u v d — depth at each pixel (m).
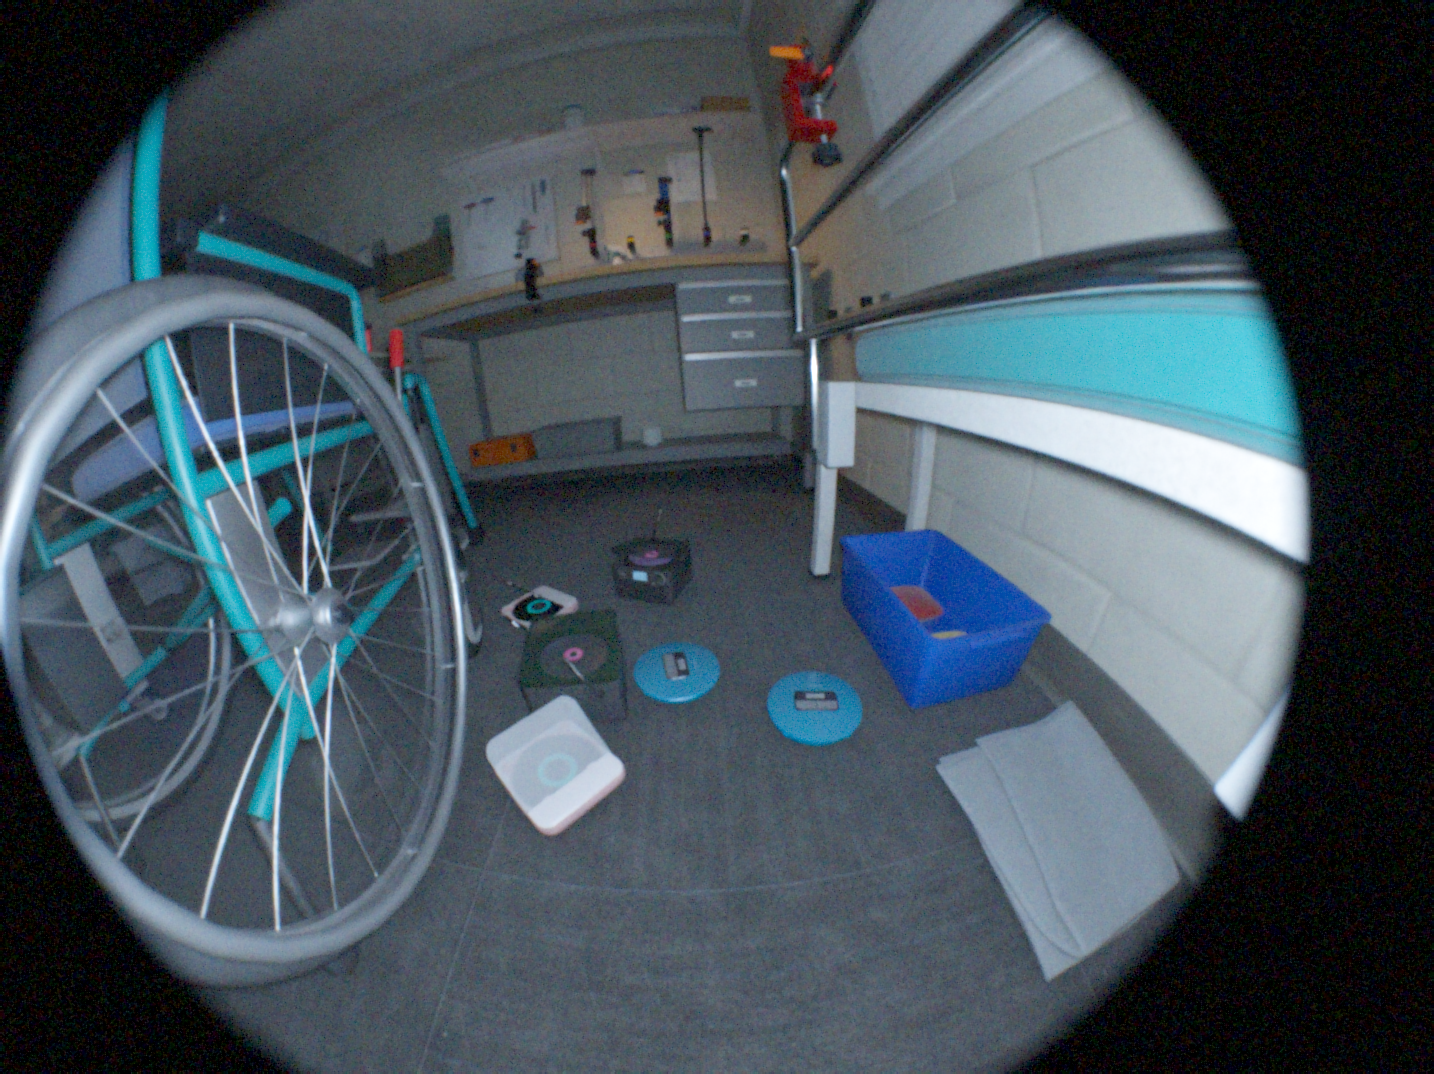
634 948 0.240
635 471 2.002
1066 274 0.110
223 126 0.716
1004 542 0.529
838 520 1.154
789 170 0.481
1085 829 0.195
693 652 0.627
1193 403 0.084
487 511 1.629
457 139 1.336
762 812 0.370
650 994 0.197
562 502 1.629
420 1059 0.112
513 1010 0.176
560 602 0.810
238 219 0.165
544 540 1.236
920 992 0.147
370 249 1.570
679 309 1.202
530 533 1.310
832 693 0.495
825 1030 0.143
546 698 0.499
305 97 0.901
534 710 0.506
